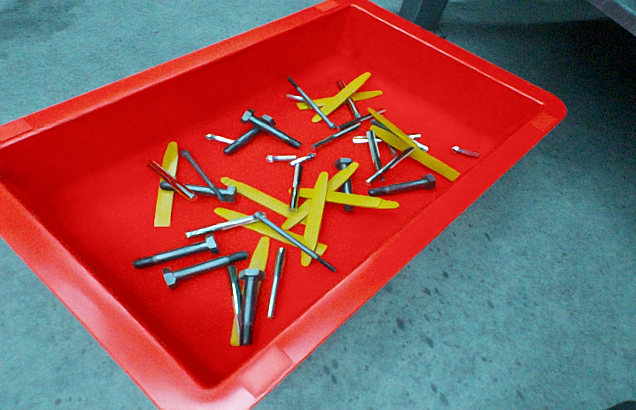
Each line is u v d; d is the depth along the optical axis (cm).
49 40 53.3
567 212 45.9
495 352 35.5
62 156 35.3
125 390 30.6
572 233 44.2
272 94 50.4
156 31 57.0
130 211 39.2
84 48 53.1
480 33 66.5
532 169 49.3
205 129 45.9
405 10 61.2
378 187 43.3
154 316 31.7
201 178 42.4
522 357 35.5
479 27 67.6
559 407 33.4
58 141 33.8
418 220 30.9
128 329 23.9
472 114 48.2
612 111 58.0
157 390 22.2
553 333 37.1
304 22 45.1
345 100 51.8
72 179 38.2
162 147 43.3
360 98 52.3
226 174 43.1
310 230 38.9
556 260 41.9
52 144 33.6
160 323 30.9
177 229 38.6
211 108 44.8
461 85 46.3
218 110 45.9
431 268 39.7
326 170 45.0
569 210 46.1
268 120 45.7
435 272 39.5
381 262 28.4
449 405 32.5
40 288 34.3
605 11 34.5
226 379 23.0
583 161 51.2
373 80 54.5
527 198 46.4
